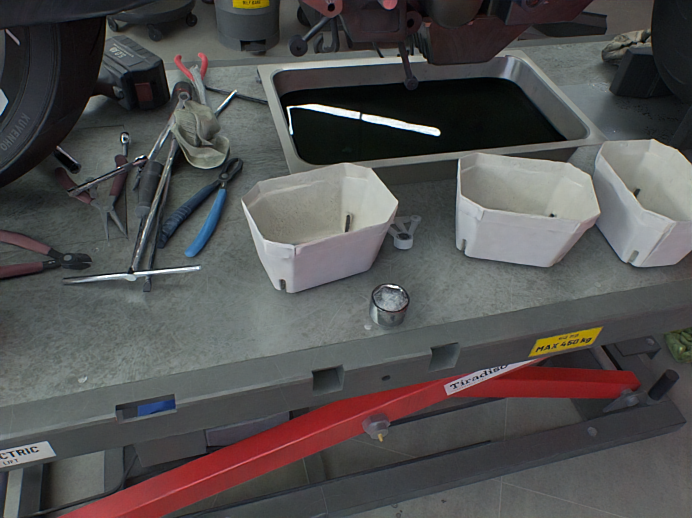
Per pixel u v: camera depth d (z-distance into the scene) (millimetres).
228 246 800
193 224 826
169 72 1118
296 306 734
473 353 726
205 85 1078
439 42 758
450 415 1415
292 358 681
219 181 883
